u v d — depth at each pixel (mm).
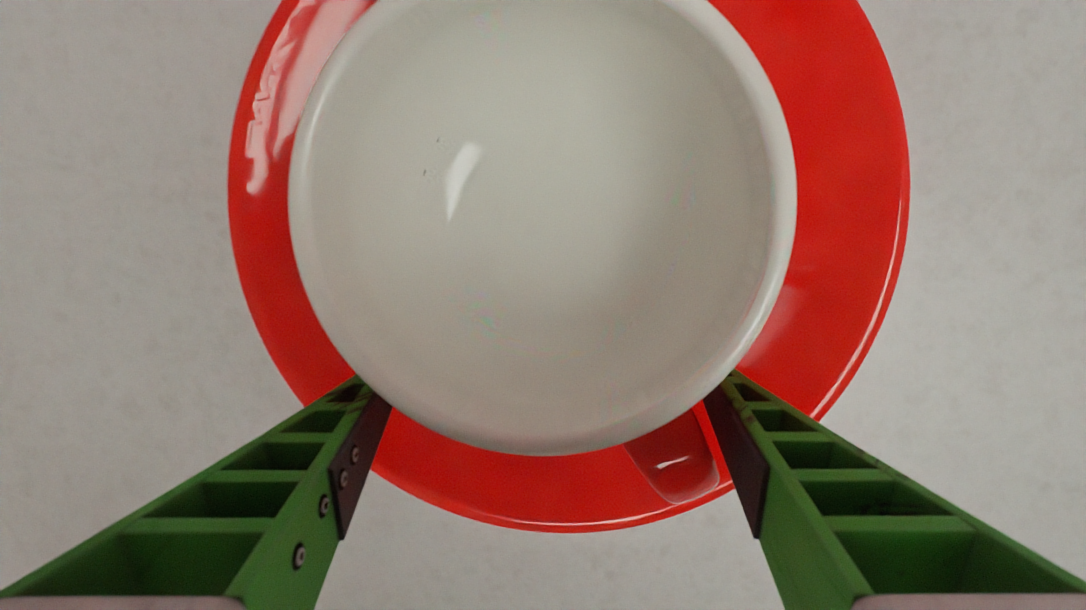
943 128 156
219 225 177
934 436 167
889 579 87
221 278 179
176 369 183
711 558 177
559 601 182
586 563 180
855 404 167
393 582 186
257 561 78
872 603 71
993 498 167
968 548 85
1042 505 167
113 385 186
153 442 187
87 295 183
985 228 159
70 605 71
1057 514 167
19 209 181
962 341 163
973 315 162
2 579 198
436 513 182
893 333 164
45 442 190
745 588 177
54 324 185
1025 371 162
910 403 166
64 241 181
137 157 176
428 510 182
